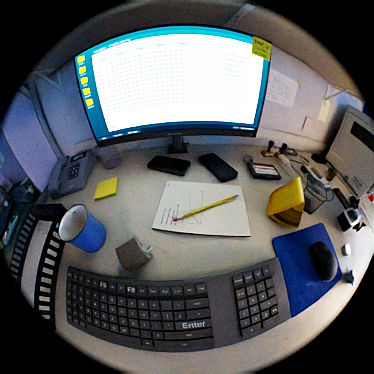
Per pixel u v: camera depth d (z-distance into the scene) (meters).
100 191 0.306
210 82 0.222
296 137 0.461
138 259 0.169
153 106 0.260
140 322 0.099
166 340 0.081
